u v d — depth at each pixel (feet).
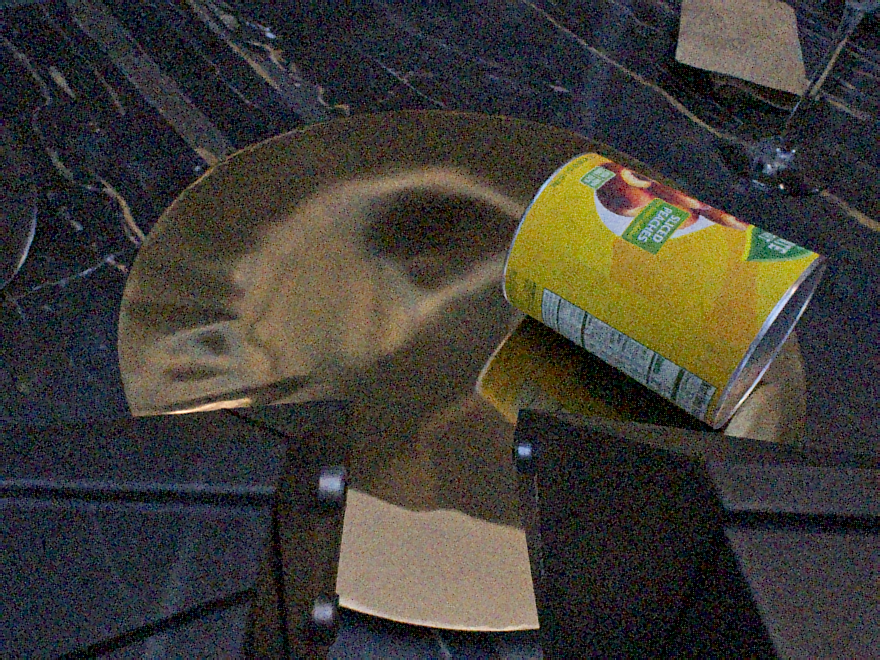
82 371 0.978
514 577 0.814
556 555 0.356
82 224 1.161
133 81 1.435
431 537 0.849
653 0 1.889
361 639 0.784
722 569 0.182
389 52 1.599
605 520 0.278
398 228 1.217
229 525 0.172
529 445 0.434
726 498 0.182
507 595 0.794
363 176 1.283
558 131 1.376
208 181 1.177
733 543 0.179
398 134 1.348
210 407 0.930
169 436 0.192
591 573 0.293
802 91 1.536
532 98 1.529
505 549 0.846
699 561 0.193
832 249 1.289
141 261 1.045
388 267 1.154
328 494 0.276
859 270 1.258
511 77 1.577
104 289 1.076
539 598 0.390
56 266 1.097
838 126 1.562
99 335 1.020
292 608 0.216
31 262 1.098
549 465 0.381
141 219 1.181
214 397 0.940
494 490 0.909
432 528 0.860
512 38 1.691
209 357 0.982
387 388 1.000
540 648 0.795
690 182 1.384
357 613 0.801
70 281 1.080
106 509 0.174
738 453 0.220
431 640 0.790
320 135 1.307
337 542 0.391
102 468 0.175
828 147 1.505
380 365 1.024
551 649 0.357
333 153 1.294
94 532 0.168
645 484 0.236
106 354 0.999
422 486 0.903
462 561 0.825
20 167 1.066
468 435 0.961
